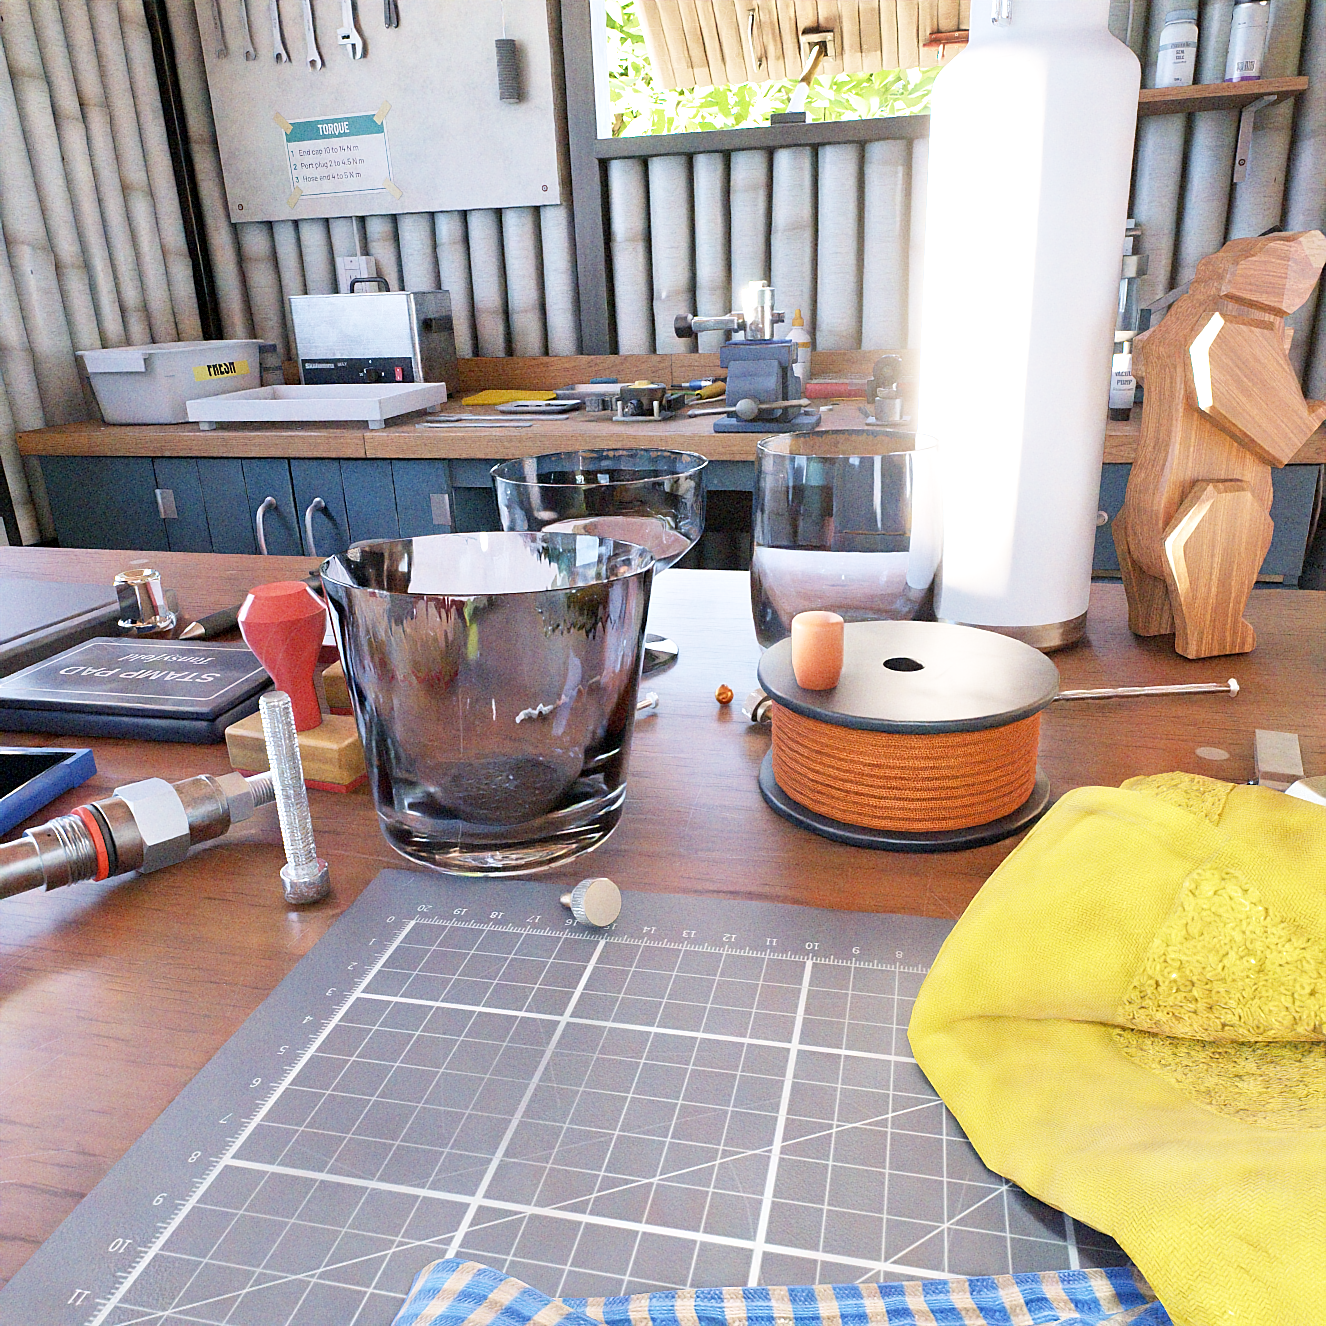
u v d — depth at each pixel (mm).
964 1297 165
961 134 396
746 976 248
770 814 329
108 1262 182
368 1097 216
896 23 2221
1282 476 1429
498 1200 191
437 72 2133
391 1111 212
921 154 1982
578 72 2081
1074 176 385
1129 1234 147
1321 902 186
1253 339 396
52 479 1962
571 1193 192
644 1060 223
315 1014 242
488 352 2327
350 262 2294
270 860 314
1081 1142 180
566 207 2187
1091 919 205
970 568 441
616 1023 235
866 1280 173
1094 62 374
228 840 326
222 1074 224
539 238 2250
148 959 270
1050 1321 161
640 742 383
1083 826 219
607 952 259
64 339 2093
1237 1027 195
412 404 1878
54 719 407
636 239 2171
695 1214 186
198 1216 190
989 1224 182
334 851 318
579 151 2129
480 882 292
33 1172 206
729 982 247
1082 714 391
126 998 255
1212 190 1882
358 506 1813
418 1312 154
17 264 2001
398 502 1791
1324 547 1827
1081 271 397
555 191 2150
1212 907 195
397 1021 238
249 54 2220
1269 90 1634
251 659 438
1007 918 214
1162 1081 199
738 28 2286
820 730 309
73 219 2100
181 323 2409
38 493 2067
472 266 2283
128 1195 195
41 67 2015
